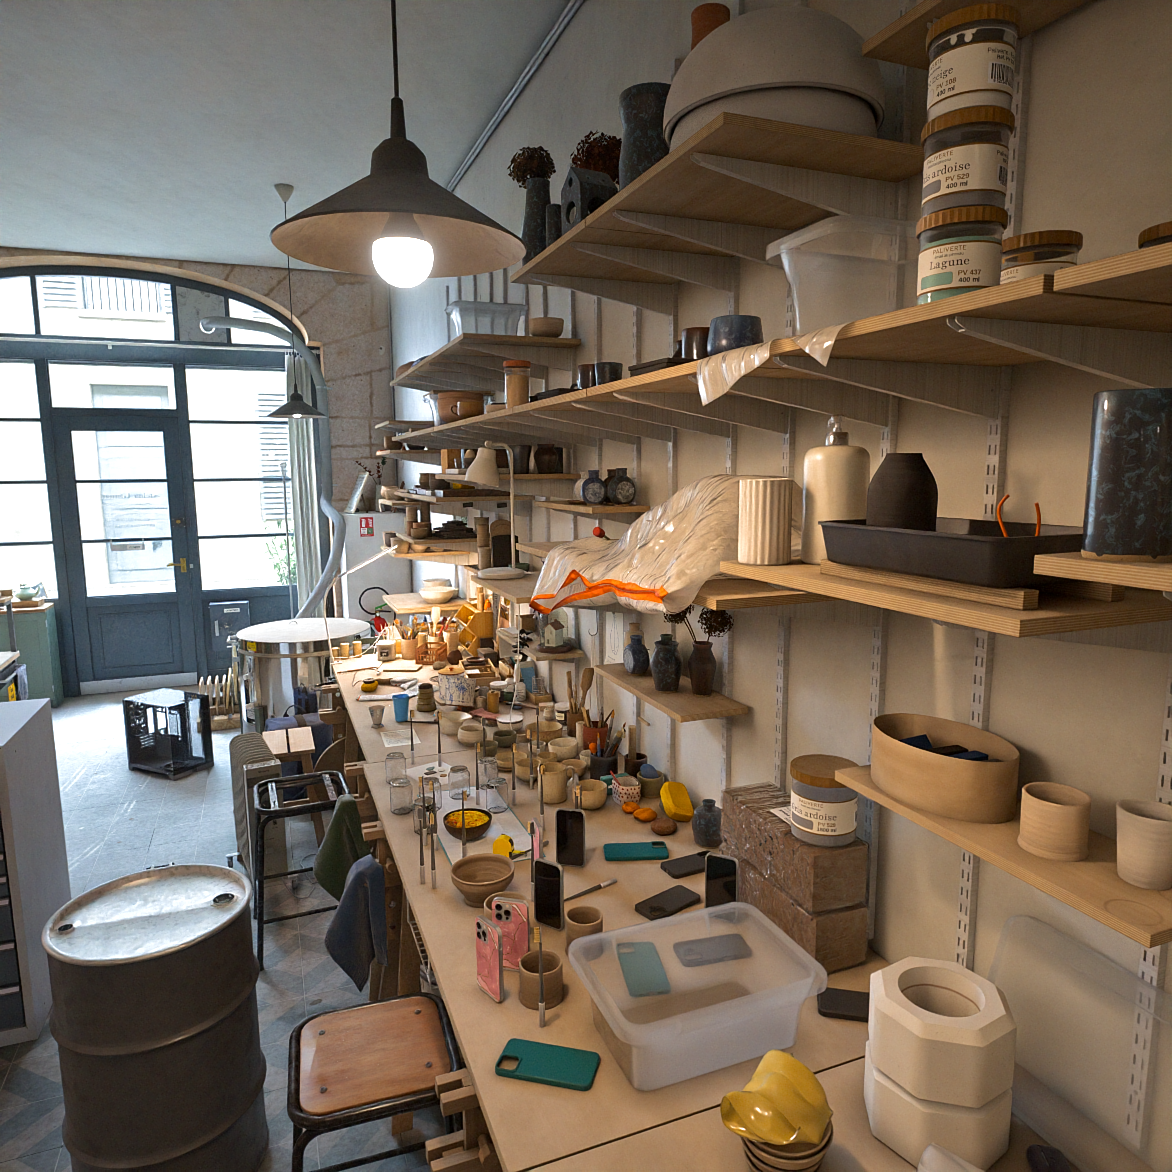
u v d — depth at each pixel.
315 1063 1.721
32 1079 2.496
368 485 7.112
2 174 4.509
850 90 1.301
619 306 2.668
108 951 1.926
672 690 2.181
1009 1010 1.183
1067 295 0.757
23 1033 2.657
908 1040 1.152
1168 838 1.013
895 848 1.618
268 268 6.603
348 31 3.070
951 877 1.486
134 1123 1.923
